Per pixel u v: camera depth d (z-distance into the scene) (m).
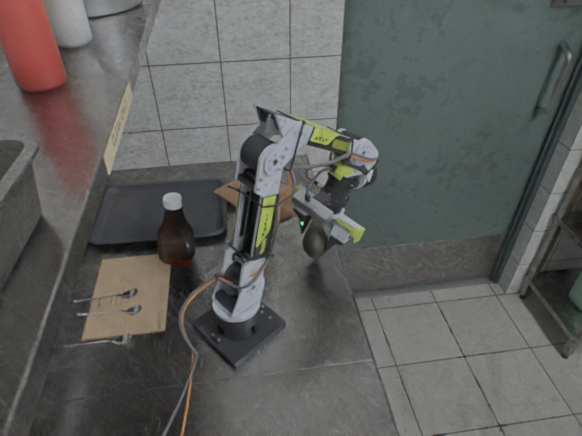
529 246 1.974
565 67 1.493
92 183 0.423
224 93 1.333
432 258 2.092
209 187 1.343
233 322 0.870
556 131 1.694
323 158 1.528
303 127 0.740
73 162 0.450
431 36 1.425
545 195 1.821
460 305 2.117
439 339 1.970
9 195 0.304
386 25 1.383
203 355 0.899
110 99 0.565
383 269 2.091
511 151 1.763
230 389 0.841
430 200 1.864
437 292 2.180
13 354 0.278
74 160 0.453
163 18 1.180
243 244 0.867
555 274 2.079
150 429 0.784
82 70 0.641
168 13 1.174
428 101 1.570
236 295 0.895
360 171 0.955
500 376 1.831
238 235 0.846
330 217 0.902
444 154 1.725
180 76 1.282
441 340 1.966
